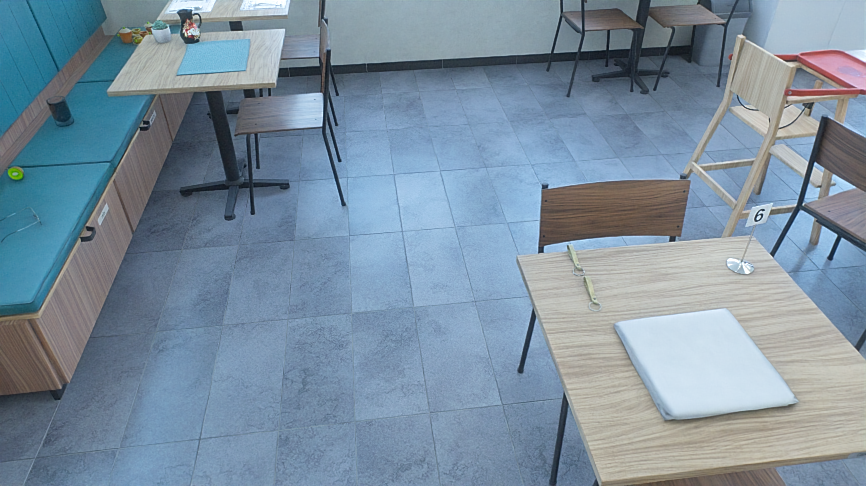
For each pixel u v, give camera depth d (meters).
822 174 2.913
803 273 2.838
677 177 3.502
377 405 2.266
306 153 3.748
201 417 2.230
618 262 1.728
